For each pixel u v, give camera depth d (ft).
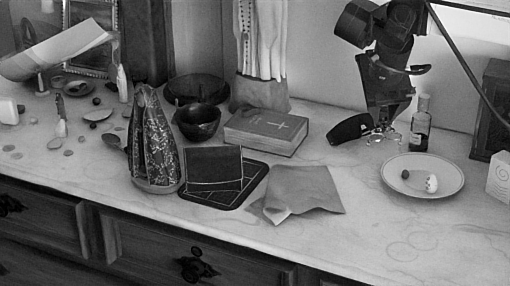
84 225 5.108
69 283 5.563
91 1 5.959
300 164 5.011
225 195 4.694
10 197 5.358
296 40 5.650
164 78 6.027
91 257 5.305
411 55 5.298
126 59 6.483
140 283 5.202
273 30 5.196
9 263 5.786
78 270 5.337
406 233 4.370
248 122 5.225
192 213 4.553
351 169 4.955
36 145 5.246
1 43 7.072
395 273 4.073
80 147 5.219
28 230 5.425
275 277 4.581
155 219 4.601
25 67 5.802
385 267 4.116
